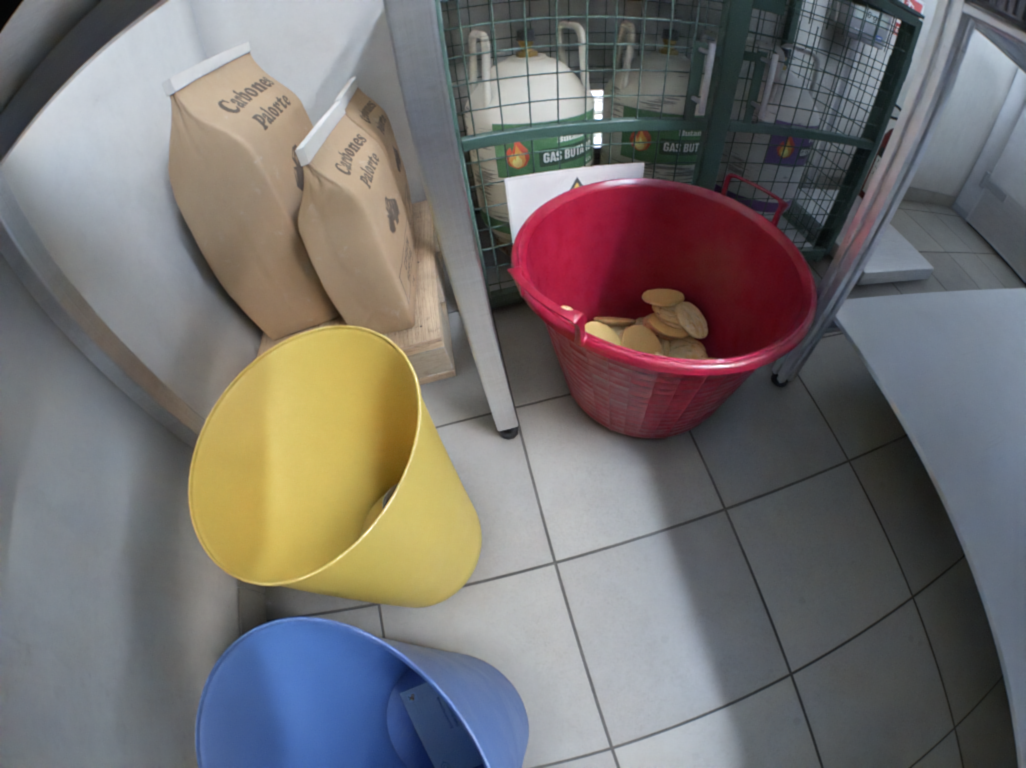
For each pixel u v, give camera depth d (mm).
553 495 746
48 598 159
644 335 839
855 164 827
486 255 1039
